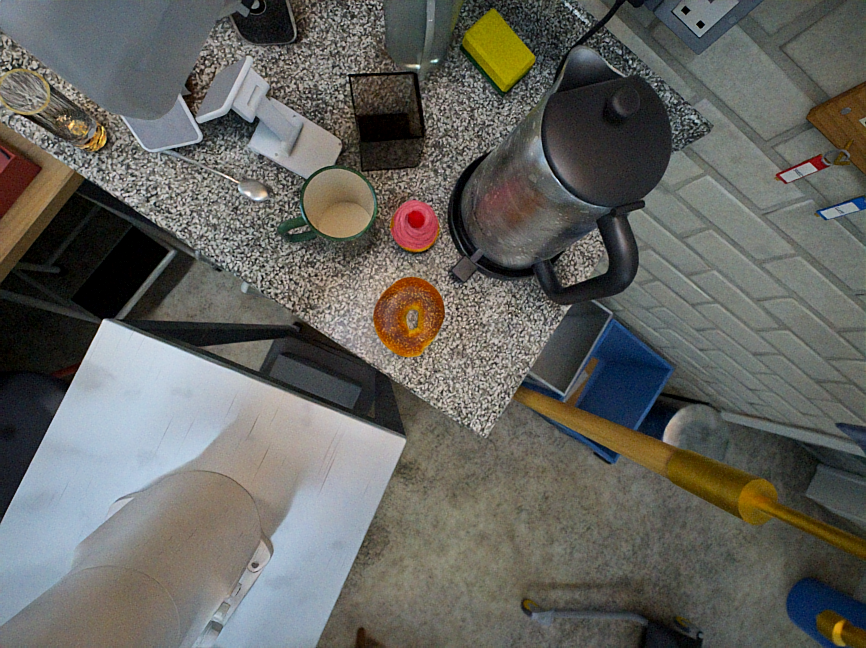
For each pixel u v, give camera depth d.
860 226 0.485
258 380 0.415
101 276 1.009
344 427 0.430
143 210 0.422
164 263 1.041
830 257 0.550
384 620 1.370
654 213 0.687
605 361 1.506
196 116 0.406
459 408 0.485
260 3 0.387
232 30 0.436
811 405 0.959
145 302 1.230
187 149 0.429
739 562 1.626
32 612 0.224
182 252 1.248
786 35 0.366
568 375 1.084
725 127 0.475
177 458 0.401
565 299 0.397
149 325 0.440
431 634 1.400
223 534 0.355
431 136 0.476
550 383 1.150
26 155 0.539
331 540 0.428
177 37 0.182
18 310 1.171
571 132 0.269
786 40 0.369
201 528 0.338
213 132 0.434
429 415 1.392
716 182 0.555
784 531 1.664
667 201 0.643
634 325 1.168
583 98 0.271
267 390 0.415
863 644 0.152
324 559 0.427
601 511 1.513
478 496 1.426
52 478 0.381
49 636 0.207
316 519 0.425
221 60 0.434
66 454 0.383
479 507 1.427
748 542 1.632
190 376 0.402
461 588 1.418
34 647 0.199
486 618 1.436
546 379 1.187
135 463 0.394
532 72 0.498
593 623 1.511
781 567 1.663
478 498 1.426
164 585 0.273
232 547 0.359
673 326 1.025
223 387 0.408
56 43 0.147
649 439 0.283
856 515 1.501
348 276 0.460
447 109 0.479
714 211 0.601
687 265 0.760
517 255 0.412
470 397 0.488
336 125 0.456
